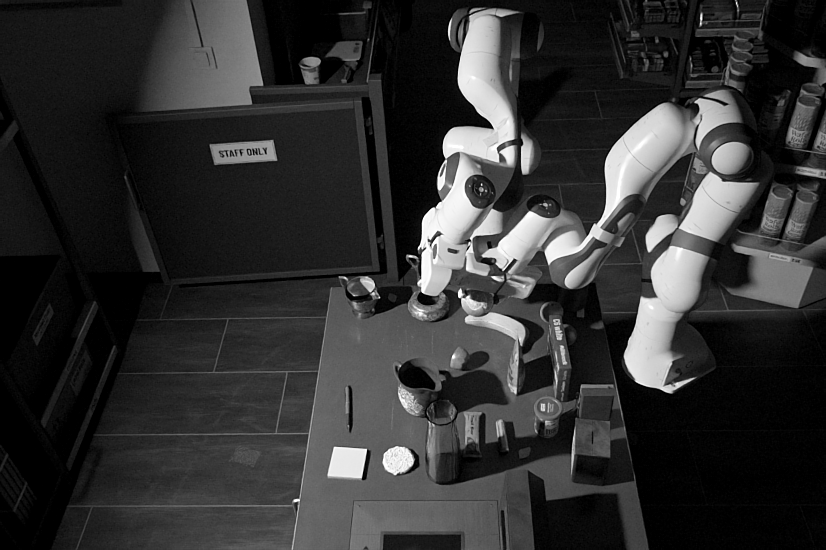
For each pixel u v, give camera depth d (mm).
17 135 2574
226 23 2803
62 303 2892
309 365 3238
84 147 3175
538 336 2041
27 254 3324
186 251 3346
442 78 4892
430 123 4525
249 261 3396
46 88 3000
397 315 2124
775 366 3105
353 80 3307
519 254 1697
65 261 3594
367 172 3101
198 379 3216
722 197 1550
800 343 3184
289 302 3515
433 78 4898
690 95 4385
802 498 2685
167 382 3213
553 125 4441
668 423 2937
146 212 3195
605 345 2007
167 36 2843
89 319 3019
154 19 2801
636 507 1672
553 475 1740
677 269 1630
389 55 4593
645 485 2753
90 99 3026
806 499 2681
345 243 3350
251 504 2782
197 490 2835
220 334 3394
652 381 1891
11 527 2631
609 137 4325
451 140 2055
